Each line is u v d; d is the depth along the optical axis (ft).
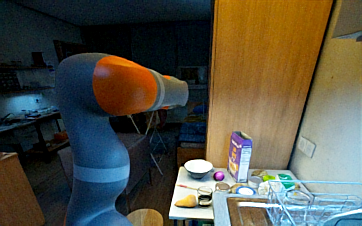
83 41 16.308
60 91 1.340
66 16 13.113
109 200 1.650
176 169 9.762
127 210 6.912
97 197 1.480
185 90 2.393
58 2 10.549
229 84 3.837
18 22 10.654
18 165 5.391
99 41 16.234
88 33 16.053
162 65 16.537
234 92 3.896
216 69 3.739
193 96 17.554
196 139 8.409
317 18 3.222
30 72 11.501
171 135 15.024
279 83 3.732
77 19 13.881
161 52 16.096
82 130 1.382
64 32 14.204
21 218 5.537
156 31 15.460
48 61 12.814
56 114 11.351
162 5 11.354
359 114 2.605
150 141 10.962
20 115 10.726
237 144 3.731
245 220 2.186
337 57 3.067
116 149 1.460
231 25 3.394
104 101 1.262
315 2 3.132
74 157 1.419
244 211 2.327
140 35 15.706
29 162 10.887
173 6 11.565
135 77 1.251
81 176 1.412
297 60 3.526
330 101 3.198
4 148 10.119
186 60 16.156
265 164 4.553
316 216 2.111
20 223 5.511
